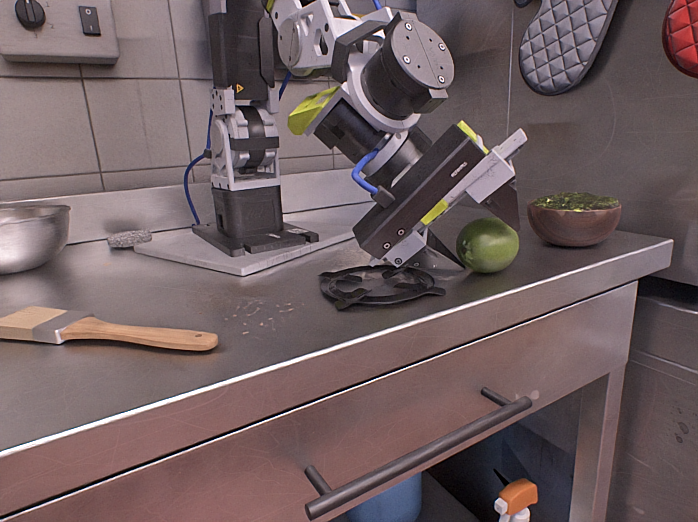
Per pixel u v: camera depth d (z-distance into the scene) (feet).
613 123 2.172
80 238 2.461
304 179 3.075
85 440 0.878
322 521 1.274
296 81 2.975
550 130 2.461
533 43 2.334
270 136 2.019
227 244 1.966
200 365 1.081
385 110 1.215
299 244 2.023
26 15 1.964
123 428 0.911
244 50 1.880
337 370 1.162
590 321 1.793
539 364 1.671
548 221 1.861
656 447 2.278
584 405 2.292
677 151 1.965
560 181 2.466
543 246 1.958
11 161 2.291
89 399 0.961
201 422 0.996
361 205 3.244
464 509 3.489
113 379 1.037
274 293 1.544
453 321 1.350
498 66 2.668
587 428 2.302
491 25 2.657
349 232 2.250
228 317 1.359
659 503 2.318
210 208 2.789
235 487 1.101
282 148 3.021
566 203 1.883
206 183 2.745
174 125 2.650
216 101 1.945
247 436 1.088
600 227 1.800
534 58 2.346
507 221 1.487
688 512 2.202
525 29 2.400
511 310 1.484
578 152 2.348
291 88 2.965
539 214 1.891
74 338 1.231
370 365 1.217
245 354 1.124
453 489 3.831
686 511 2.209
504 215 1.467
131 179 2.593
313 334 1.217
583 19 2.095
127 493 0.964
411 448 1.403
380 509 3.240
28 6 1.934
